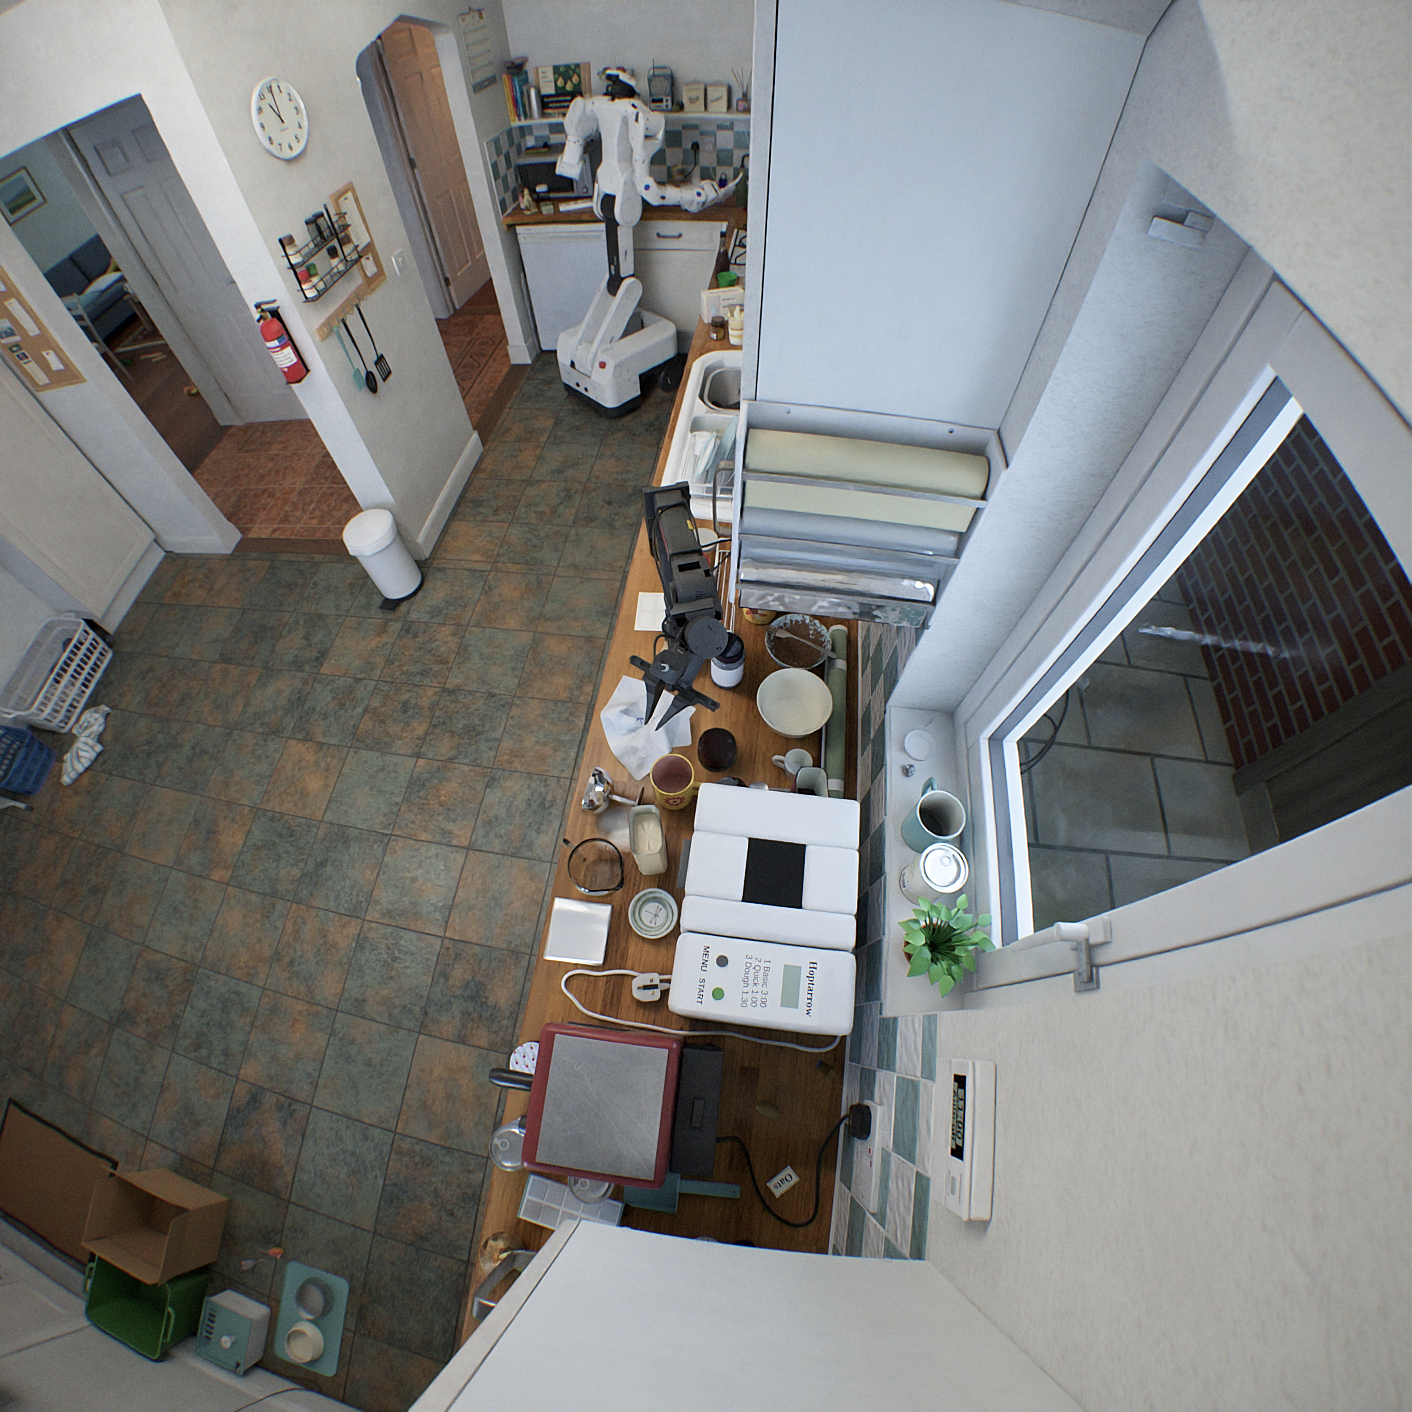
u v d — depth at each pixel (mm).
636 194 2487
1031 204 433
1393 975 162
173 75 1019
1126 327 453
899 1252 587
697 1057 816
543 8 2286
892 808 1011
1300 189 200
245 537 2994
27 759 2197
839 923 855
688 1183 897
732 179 3044
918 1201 573
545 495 3016
